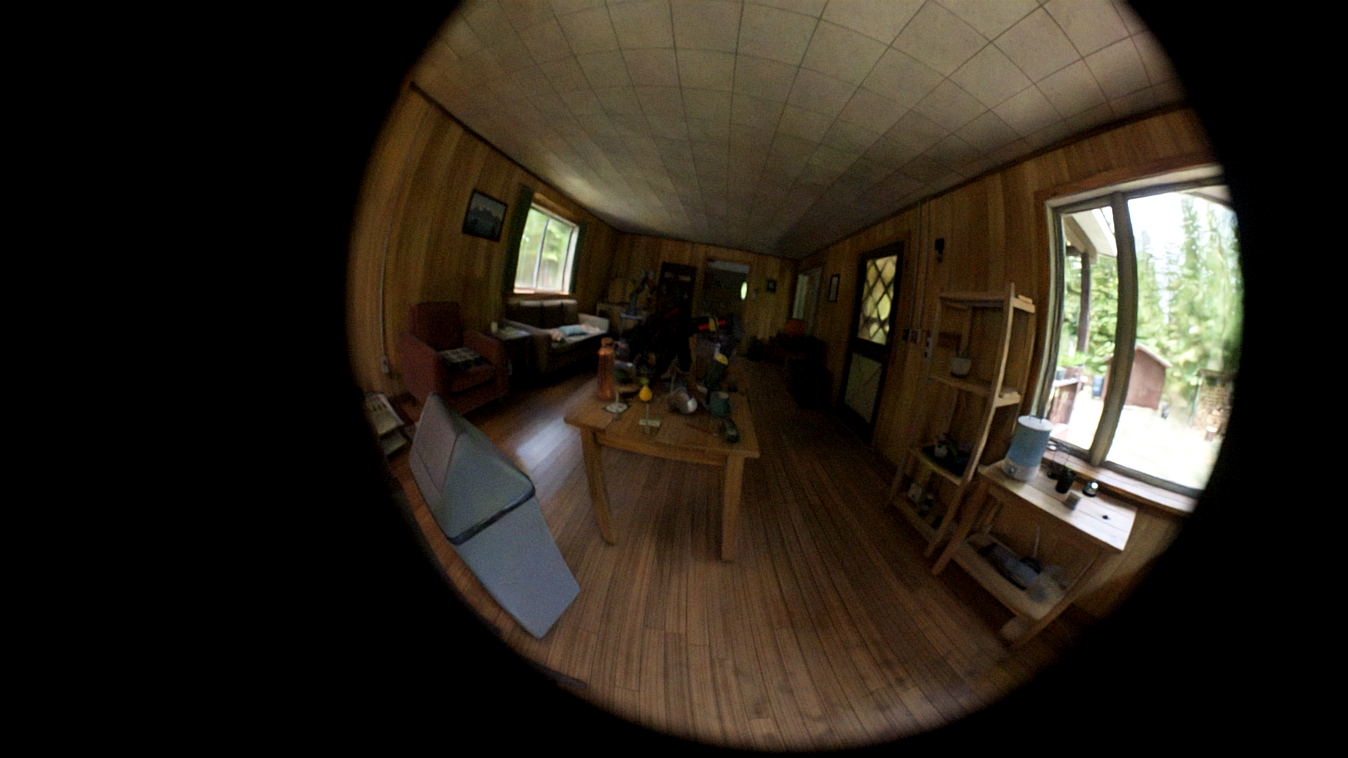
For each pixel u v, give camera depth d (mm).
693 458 848
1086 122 534
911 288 2169
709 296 10672
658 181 2452
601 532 754
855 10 565
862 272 3115
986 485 750
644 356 1221
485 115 715
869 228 3067
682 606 519
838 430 2704
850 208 2657
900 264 2376
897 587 708
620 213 3725
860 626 499
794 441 2338
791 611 596
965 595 541
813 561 924
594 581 457
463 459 185
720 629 448
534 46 443
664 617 432
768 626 502
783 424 2700
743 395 1398
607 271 4939
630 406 933
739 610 569
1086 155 633
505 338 1426
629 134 1531
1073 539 272
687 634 382
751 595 666
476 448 235
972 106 887
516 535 245
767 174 2169
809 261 5392
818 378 3309
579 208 3312
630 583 541
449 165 666
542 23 336
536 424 1326
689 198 2937
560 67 682
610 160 1923
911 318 2101
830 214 2939
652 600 497
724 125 1480
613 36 617
